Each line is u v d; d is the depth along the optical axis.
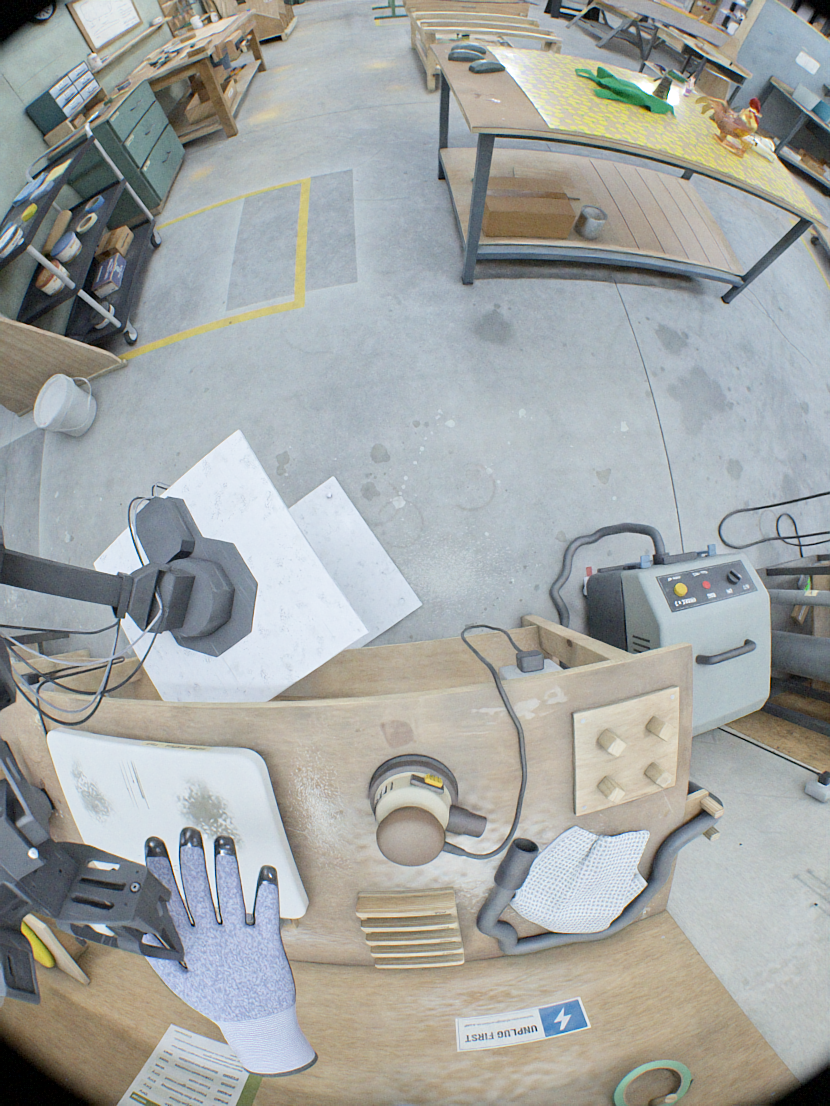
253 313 1.465
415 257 1.486
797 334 1.498
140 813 0.431
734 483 1.428
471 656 1.152
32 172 0.644
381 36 1.746
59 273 0.833
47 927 0.225
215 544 0.652
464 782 0.498
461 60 0.710
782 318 1.503
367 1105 0.134
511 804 0.496
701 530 1.412
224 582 0.623
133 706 0.500
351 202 1.514
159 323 1.466
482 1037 0.279
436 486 1.416
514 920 0.478
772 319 1.500
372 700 0.509
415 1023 0.320
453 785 0.473
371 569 1.383
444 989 0.399
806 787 0.619
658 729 0.461
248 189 1.531
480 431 1.431
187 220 1.518
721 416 1.448
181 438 1.426
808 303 1.523
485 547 1.402
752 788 0.760
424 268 1.482
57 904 0.089
